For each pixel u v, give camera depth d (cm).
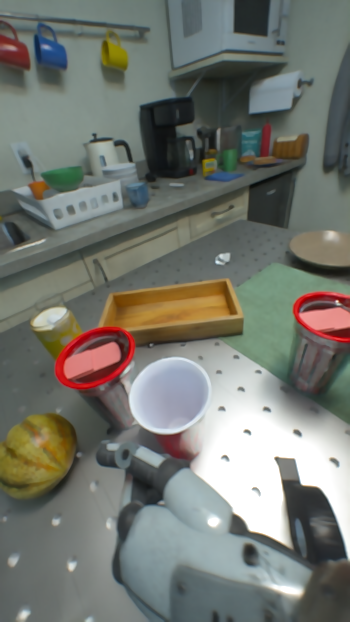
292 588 7.9
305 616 6.9
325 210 148.4
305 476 29.7
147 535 10.0
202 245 87.1
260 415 36.2
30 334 57.5
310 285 60.6
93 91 108.4
